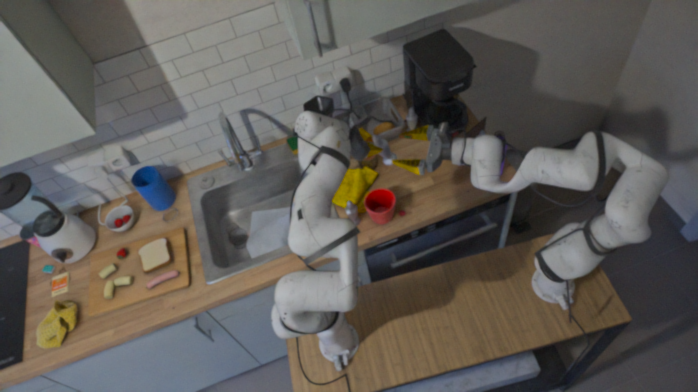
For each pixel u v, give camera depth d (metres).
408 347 1.492
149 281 1.677
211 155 1.971
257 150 1.922
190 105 1.753
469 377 2.013
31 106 1.205
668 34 2.143
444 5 1.394
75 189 1.869
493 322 1.498
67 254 1.769
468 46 2.003
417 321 1.535
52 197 1.861
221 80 1.717
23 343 1.657
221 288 1.671
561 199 2.709
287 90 1.850
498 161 1.243
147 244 1.763
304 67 1.795
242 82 1.753
